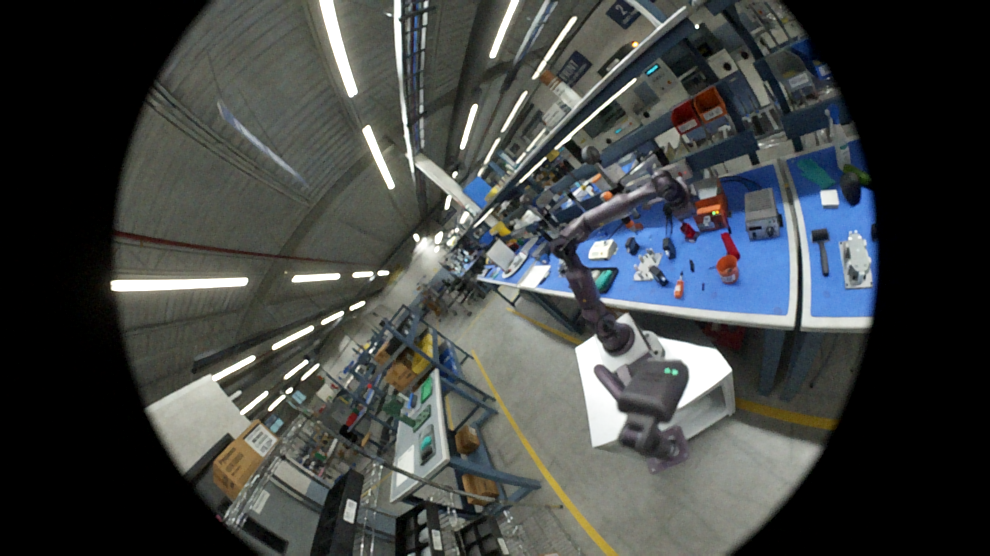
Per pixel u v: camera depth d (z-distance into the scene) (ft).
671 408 0.416
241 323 7.824
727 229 1.652
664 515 1.035
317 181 11.080
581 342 6.365
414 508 1.591
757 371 1.590
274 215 8.993
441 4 5.346
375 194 20.198
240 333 7.689
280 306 15.192
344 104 8.124
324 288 23.929
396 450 3.779
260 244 8.819
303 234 9.909
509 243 9.198
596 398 2.366
